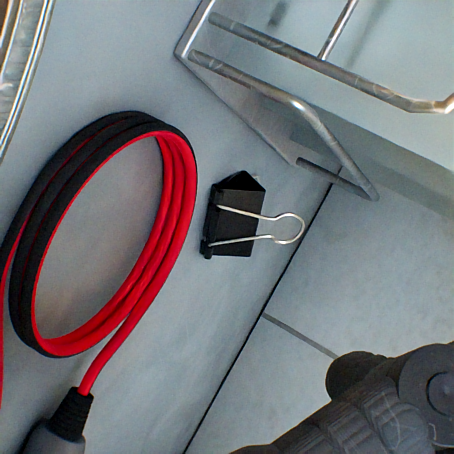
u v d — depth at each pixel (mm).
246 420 438
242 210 332
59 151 234
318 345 433
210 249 340
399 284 425
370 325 426
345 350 428
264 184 371
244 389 442
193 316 373
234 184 338
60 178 230
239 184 343
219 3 264
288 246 436
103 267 287
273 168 372
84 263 276
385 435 133
